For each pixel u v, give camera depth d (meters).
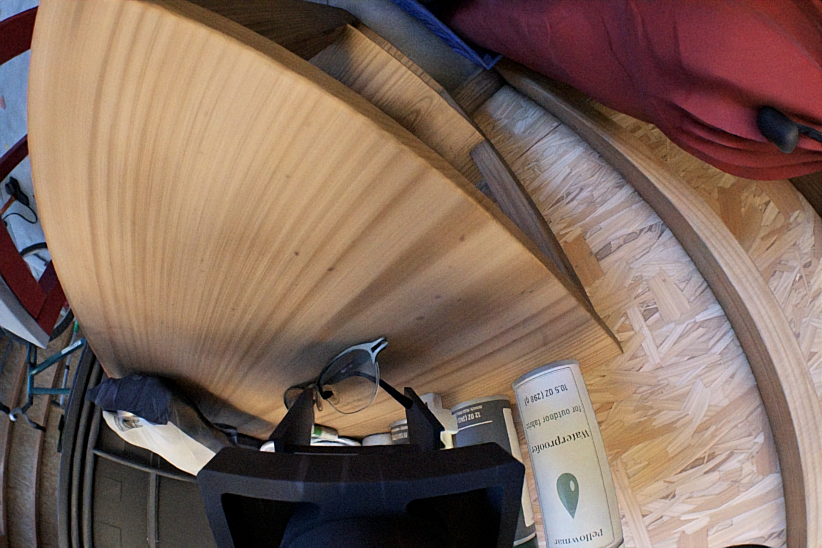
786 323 0.104
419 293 0.115
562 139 0.505
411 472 0.072
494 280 0.114
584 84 0.177
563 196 0.468
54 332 0.679
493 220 0.089
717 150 0.086
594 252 0.392
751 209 0.194
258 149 0.060
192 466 0.168
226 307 0.108
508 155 0.618
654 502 0.194
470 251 0.099
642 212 0.341
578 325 0.162
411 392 0.160
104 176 0.051
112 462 0.307
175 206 0.067
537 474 0.183
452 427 0.207
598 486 0.147
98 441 0.304
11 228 0.570
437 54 0.675
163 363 0.151
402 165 0.070
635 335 0.305
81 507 0.185
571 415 0.184
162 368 0.158
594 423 0.182
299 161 0.065
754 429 0.132
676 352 0.252
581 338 0.181
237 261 0.089
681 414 0.219
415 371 0.183
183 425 0.150
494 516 0.074
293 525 0.063
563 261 0.275
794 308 0.124
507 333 0.154
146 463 0.369
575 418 0.182
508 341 0.163
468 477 0.070
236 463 0.065
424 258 0.099
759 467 0.105
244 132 0.056
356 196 0.076
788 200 0.139
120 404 0.130
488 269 0.108
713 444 0.170
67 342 1.194
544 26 0.152
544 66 0.222
